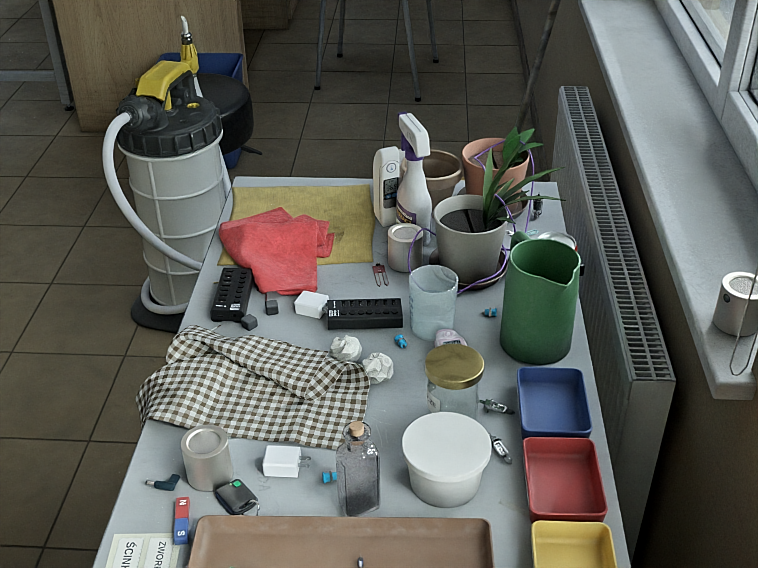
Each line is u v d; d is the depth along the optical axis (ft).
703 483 4.430
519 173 5.446
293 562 3.605
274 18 14.935
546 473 3.960
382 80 13.347
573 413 4.253
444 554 3.627
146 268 9.595
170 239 8.254
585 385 4.424
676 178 5.101
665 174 5.138
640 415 4.734
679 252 4.516
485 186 5.052
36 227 10.269
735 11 5.135
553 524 3.631
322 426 4.214
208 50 11.382
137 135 7.677
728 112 5.232
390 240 5.116
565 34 9.468
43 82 13.479
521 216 5.658
